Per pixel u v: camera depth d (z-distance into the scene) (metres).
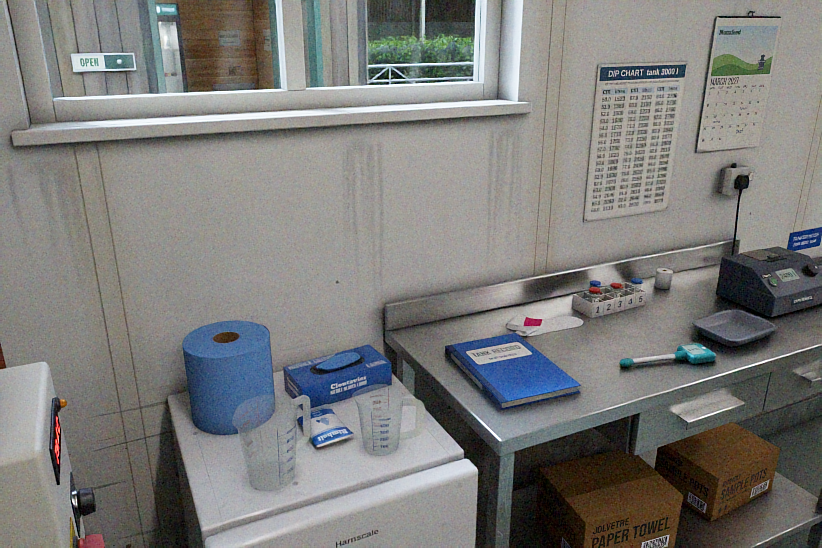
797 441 2.894
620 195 2.116
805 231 2.602
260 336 1.497
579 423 1.455
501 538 1.517
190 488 1.309
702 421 1.638
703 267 2.347
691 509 2.196
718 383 1.632
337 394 1.595
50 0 4.688
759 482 2.225
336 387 1.587
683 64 2.058
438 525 1.365
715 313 1.898
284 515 1.237
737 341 1.736
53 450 0.733
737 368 1.655
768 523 2.134
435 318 1.914
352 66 5.771
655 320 1.925
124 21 4.917
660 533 1.982
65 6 4.737
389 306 1.833
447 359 1.700
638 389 1.560
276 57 5.352
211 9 8.527
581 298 1.965
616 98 1.986
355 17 5.648
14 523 0.681
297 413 1.529
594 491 1.977
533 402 1.503
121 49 4.974
